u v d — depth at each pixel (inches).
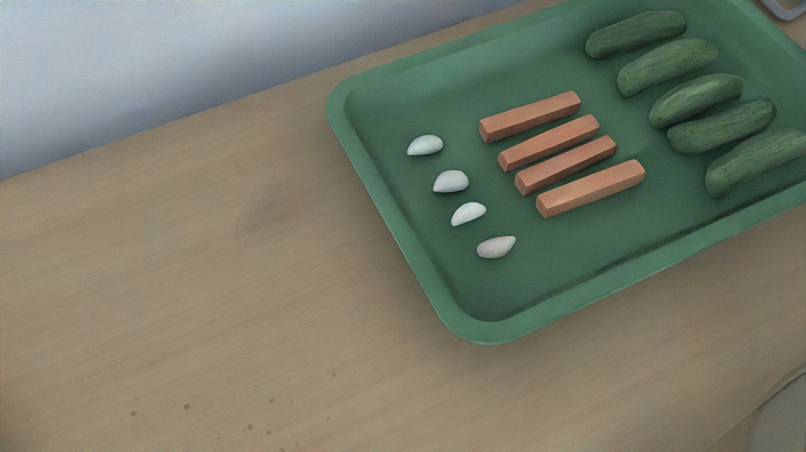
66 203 16.87
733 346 14.87
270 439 13.83
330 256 16.07
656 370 14.59
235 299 15.48
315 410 14.14
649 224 16.38
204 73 18.65
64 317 15.25
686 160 17.39
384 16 19.96
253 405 14.20
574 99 17.85
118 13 16.22
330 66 20.51
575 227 16.34
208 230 16.45
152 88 18.27
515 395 14.30
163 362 14.70
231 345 14.90
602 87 18.71
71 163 17.51
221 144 17.83
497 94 18.58
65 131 18.09
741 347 14.86
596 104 18.39
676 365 14.64
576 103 17.81
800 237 16.32
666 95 17.61
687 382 14.45
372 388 14.39
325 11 18.88
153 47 17.34
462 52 18.28
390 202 15.67
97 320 15.21
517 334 13.95
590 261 15.85
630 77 17.87
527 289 15.47
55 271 15.87
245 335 15.02
